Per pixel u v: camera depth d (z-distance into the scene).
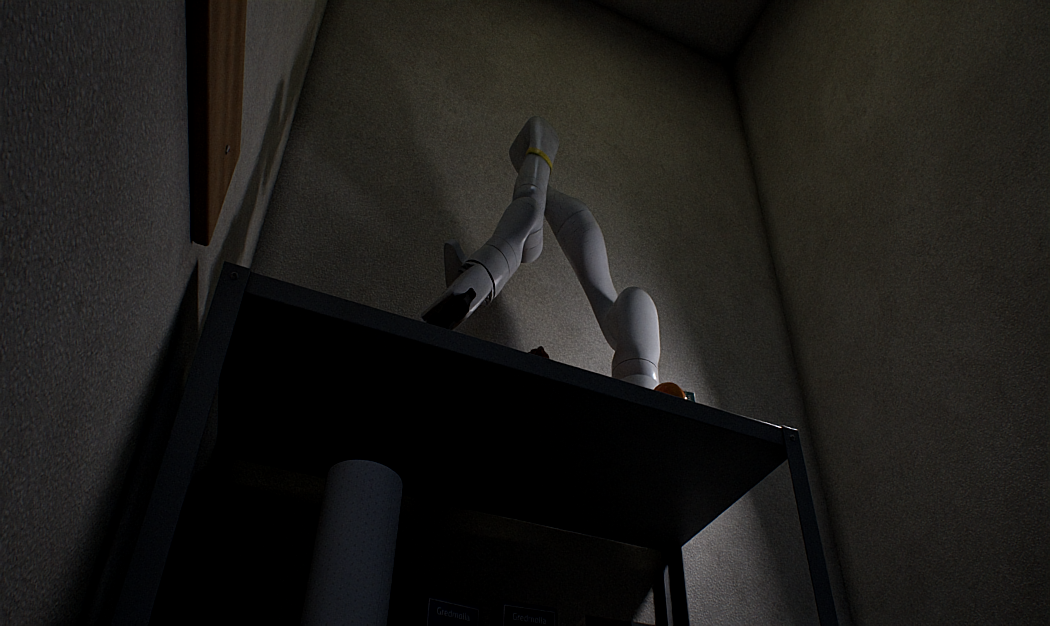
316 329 0.904
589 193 1.875
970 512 1.308
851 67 1.885
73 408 0.514
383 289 1.458
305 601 0.841
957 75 1.535
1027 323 1.272
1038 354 1.242
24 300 0.396
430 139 1.733
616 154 2.007
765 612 1.445
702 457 1.123
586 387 0.993
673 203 2.001
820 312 1.815
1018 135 1.363
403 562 1.200
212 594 1.062
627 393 1.018
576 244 1.449
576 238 1.449
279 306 0.872
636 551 1.393
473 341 0.954
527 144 1.528
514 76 1.996
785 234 2.024
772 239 2.081
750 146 2.301
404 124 1.723
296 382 0.989
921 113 1.614
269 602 1.087
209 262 0.926
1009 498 1.242
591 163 1.941
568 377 0.989
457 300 1.120
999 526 1.250
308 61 1.652
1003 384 1.294
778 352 1.865
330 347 0.930
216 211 0.803
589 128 2.017
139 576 0.662
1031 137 1.335
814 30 2.081
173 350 0.814
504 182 1.764
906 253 1.576
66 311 0.462
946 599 1.321
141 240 0.599
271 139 1.285
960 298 1.418
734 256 1.994
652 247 1.869
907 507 1.444
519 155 1.543
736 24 2.428
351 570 0.838
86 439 0.558
